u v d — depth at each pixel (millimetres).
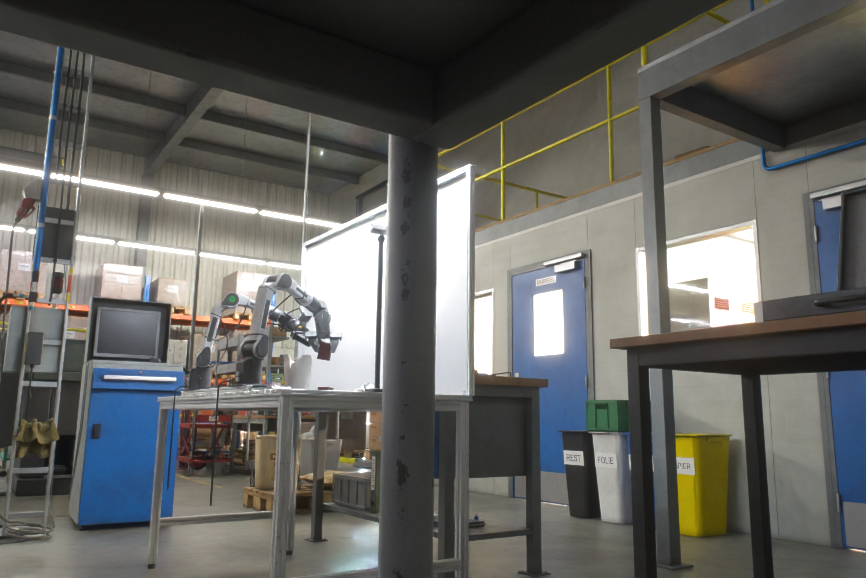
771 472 4344
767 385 4426
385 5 296
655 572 1742
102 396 4337
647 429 1798
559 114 11741
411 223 362
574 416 5764
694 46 3579
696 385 4853
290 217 11823
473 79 321
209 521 3366
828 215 4209
